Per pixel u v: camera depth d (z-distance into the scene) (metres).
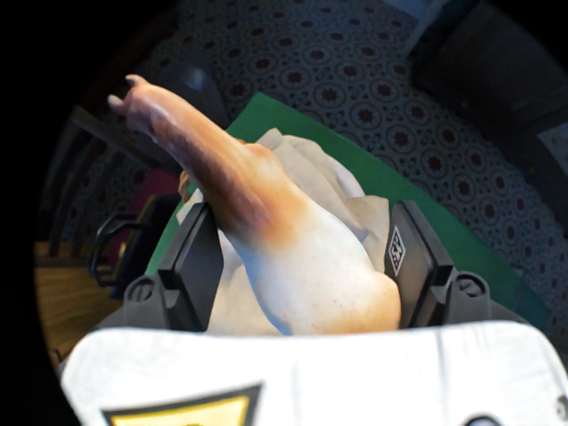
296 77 1.131
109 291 0.437
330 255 0.098
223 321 0.298
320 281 0.095
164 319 0.055
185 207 0.286
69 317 0.511
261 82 1.109
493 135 1.113
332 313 0.092
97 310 0.690
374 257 0.305
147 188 0.640
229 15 1.050
